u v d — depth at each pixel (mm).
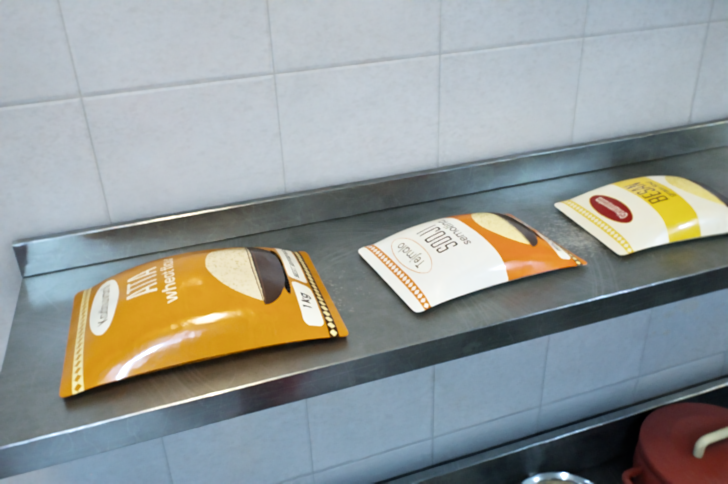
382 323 589
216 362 549
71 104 651
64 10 614
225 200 748
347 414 951
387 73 747
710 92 918
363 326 586
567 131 865
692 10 848
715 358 1192
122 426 498
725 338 1176
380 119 768
